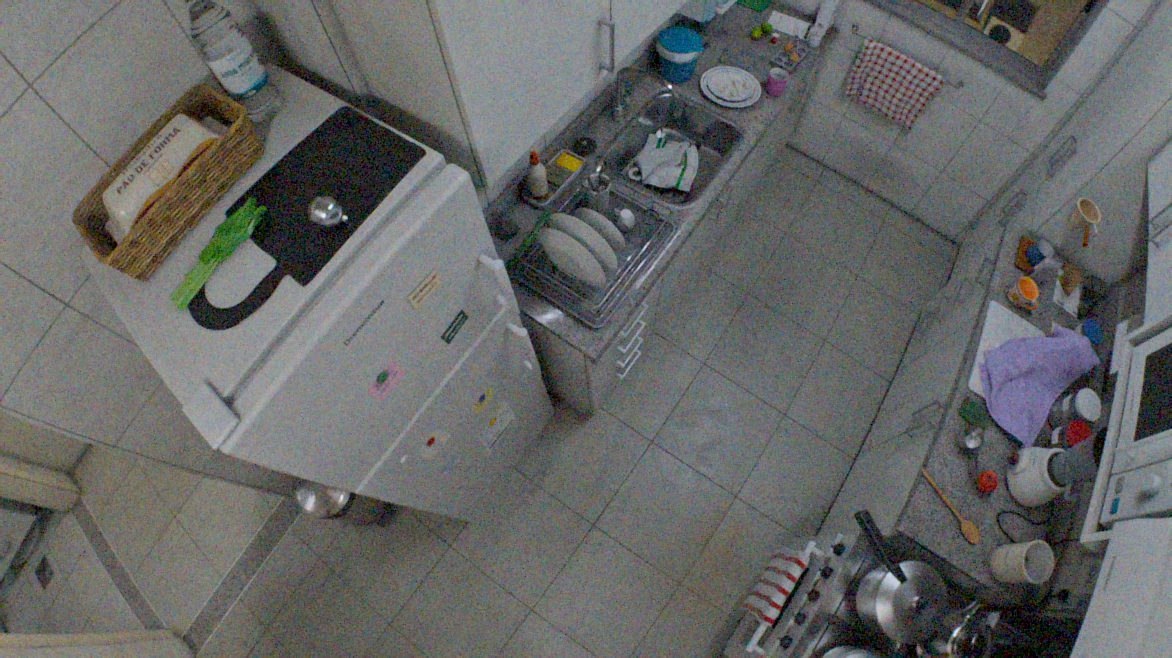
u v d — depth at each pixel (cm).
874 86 229.3
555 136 184.4
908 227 281.1
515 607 209.5
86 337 97.2
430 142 107.7
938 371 182.6
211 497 226.9
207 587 209.0
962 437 142.3
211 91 84.8
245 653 197.3
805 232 279.9
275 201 85.6
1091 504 83.1
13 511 188.8
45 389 91.0
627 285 169.3
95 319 97.7
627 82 202.1
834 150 285.3
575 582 213.5
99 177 84.2
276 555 216.7
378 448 110.9
